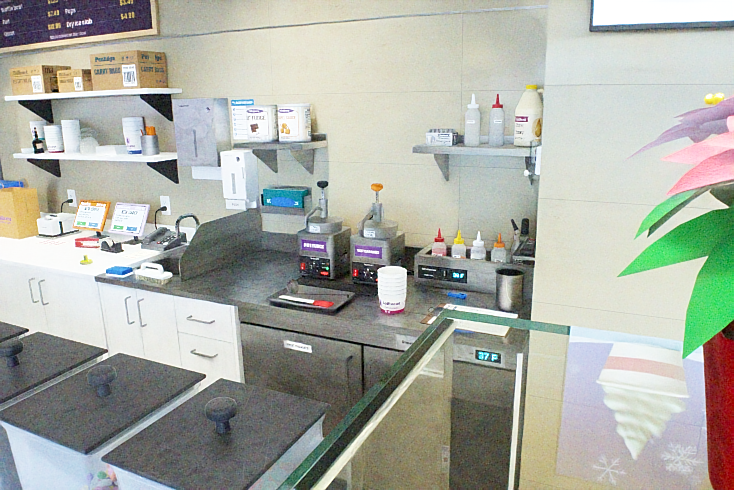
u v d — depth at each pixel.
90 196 3.634
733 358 0.266
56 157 3.305
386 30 2.536
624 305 1.662
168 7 3.015
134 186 3.440
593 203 1.631
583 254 1.678
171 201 3.338
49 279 2.852
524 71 2.330
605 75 1.536
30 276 2.919
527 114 2.191
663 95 1.487
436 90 2.507
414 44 2.498
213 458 0.450
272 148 2.662
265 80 2.866
